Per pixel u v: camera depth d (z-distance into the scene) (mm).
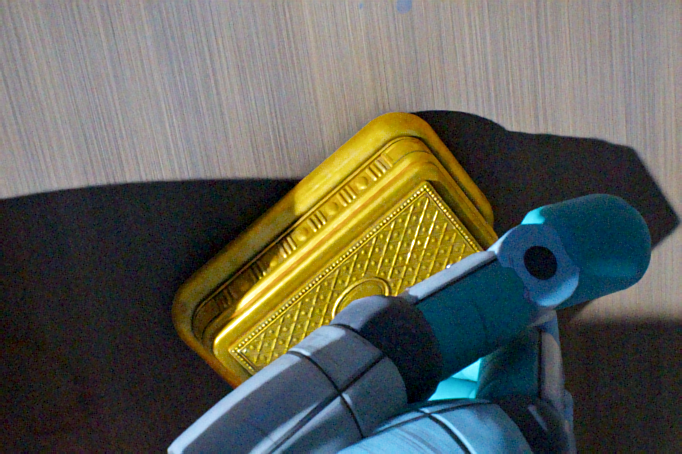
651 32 395
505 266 239
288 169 376
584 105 398
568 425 271
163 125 359
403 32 369
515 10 377
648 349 447
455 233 358
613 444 460
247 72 360
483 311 233
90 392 386
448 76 380
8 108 343
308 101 369
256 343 353
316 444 199
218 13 350
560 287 241
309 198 367
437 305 230
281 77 364
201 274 370
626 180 415
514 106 391
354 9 362
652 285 436
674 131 413
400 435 204
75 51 342
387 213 349
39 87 343
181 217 372
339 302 355
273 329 352
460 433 206
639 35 394
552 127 398
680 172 420
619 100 401
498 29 378
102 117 352
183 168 366
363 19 364
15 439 385
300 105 369
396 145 362
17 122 345
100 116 352
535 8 379
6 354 372
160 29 347
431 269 360
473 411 212
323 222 356
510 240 242
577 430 452
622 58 395
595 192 413
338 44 365
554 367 246
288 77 364
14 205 355
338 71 368
